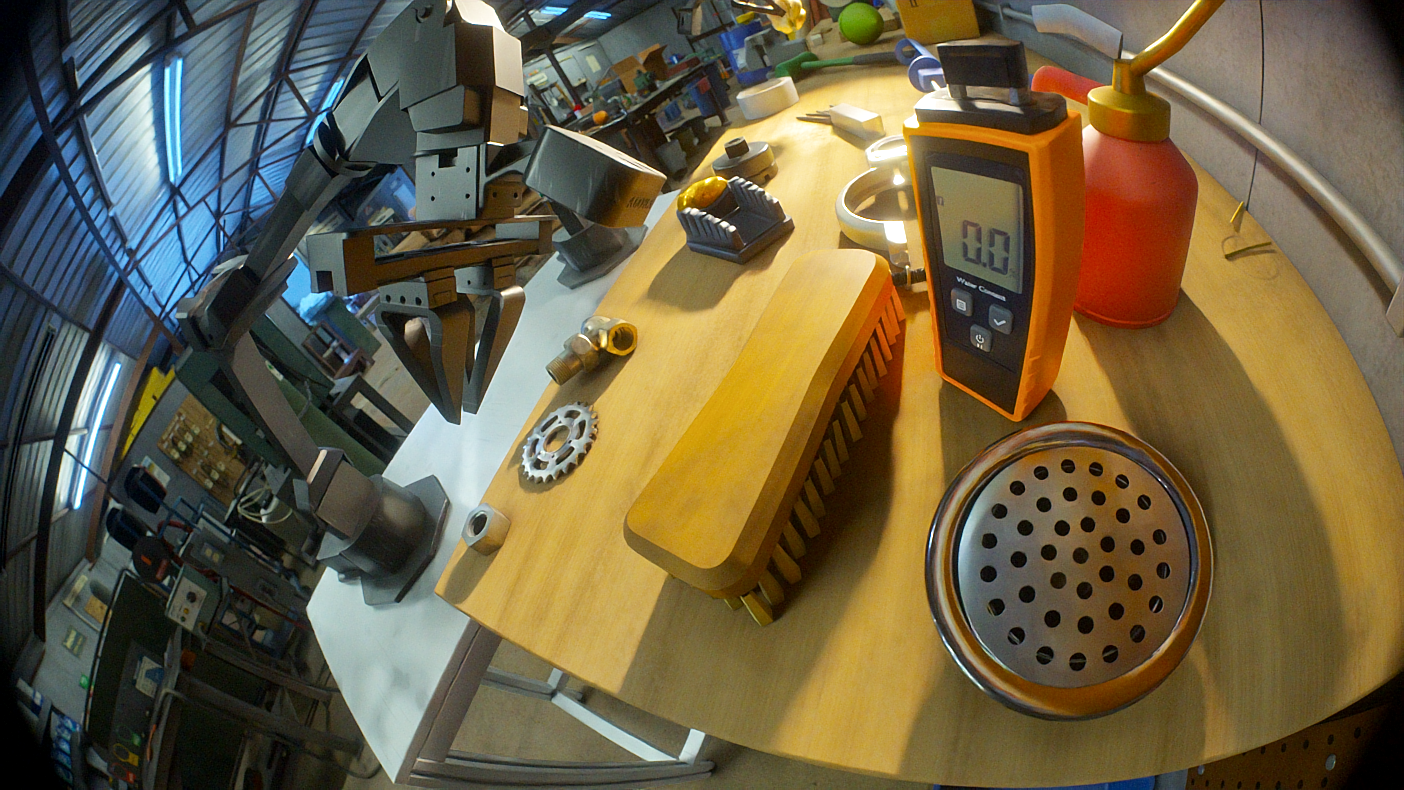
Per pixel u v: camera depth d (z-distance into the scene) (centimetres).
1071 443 12.9
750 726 13.4
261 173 580.0
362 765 98.4
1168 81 18.2
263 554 264.6
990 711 10.1
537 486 28.3
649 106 335.5
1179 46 7.0
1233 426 10.3
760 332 20.8
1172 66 17.9
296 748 79.5
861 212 34.3
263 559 175.1
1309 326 8.6
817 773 68.0
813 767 69.3
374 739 28.6
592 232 77.3
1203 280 14.8
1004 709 9.9
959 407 18.9
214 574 143.7
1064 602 9.7
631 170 14.6
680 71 405.8
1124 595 8.6
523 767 38.9
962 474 14.3
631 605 19.3
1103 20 25.7
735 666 15.4
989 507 13.1
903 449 18.9
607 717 94.6
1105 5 23.7
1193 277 15.3
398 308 17.6
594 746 89.2
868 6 83.4
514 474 30.4
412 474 61.6
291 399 139.0
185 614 71.9
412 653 35.7
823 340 18.6
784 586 17.0
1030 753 8.4
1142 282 14.3
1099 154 13.4
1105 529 10.3
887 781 60.9
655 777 59.5
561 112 864.6
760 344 20.2
